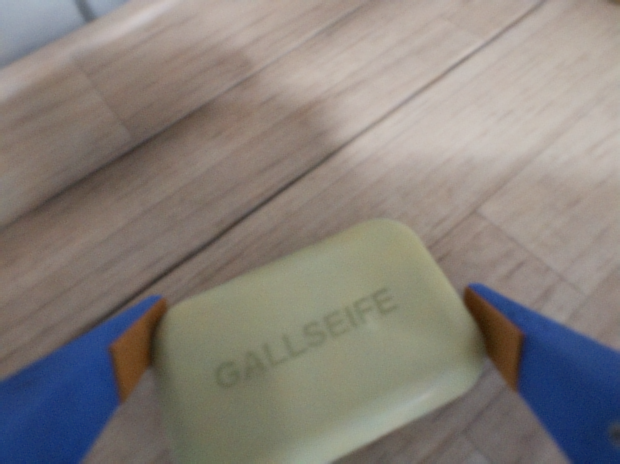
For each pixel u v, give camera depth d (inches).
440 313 3.43
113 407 3.13
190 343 3.56
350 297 3.60
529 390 2.97
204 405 3.28
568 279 4.47
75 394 2.65
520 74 6.12
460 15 6.99
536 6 6.99
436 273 3.66
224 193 5.63
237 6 5.71
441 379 3.20
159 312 4.02
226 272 5.01
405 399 3.16
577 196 4.98
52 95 4.90
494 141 5.54
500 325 3.33
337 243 3.90
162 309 4.10
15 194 5.45
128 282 5.10
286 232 5.20
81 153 5.69
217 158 5.97
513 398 3.95
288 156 5.83
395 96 6.19
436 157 5.52
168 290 4.98
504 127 5.65
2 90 4.56
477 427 3.86
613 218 4.78
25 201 5.62
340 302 3.59
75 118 5.28
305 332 3.48
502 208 5.01
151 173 5.98
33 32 4.90
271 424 3.15
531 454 3.70
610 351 2.63
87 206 5.80
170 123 6.35
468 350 3.28
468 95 6.03
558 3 6.86
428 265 3.70
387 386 3.19
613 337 4.12
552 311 4.32
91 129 5.54
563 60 6.17
